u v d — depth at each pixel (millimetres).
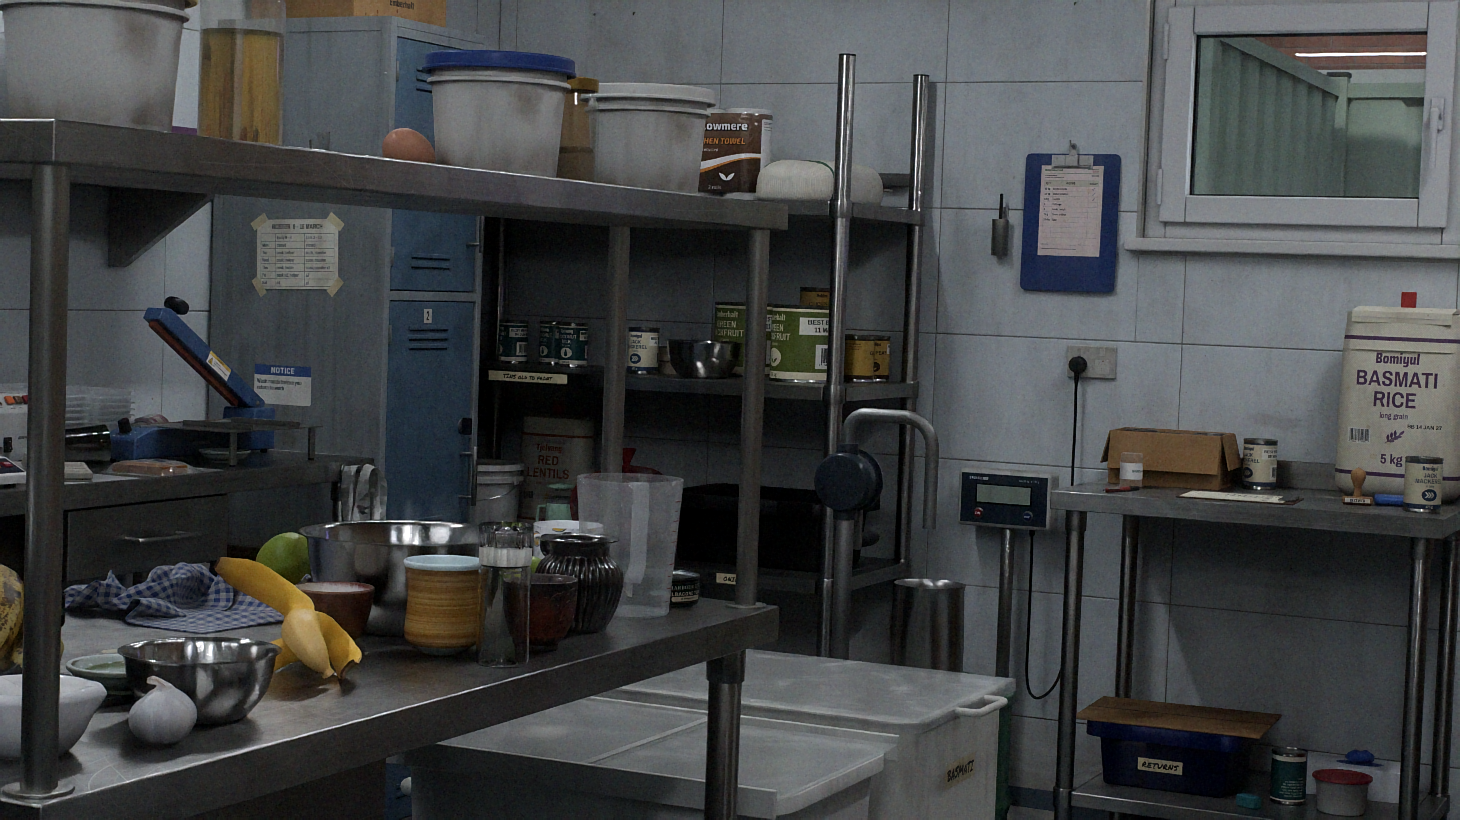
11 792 1538
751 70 5619
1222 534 5144
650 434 5773
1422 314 4759
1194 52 5163
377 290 4717
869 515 5518
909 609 3743
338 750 1824
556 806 2809
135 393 4719
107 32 1637
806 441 5585
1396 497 4673
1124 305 5227
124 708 1858
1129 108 5208
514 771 2805
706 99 2460
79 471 3764
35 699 1541
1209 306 5141
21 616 1804
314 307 4789
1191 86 5155
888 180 5436
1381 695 5002
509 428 5957
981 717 3327
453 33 4893
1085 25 5247
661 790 2717
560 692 2147
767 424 5630
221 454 4193
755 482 2567
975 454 5396
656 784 2719
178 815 1647
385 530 2421
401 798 4871
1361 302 4995
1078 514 4765
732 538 5230
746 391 2563
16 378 4404
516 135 2152
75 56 1634
